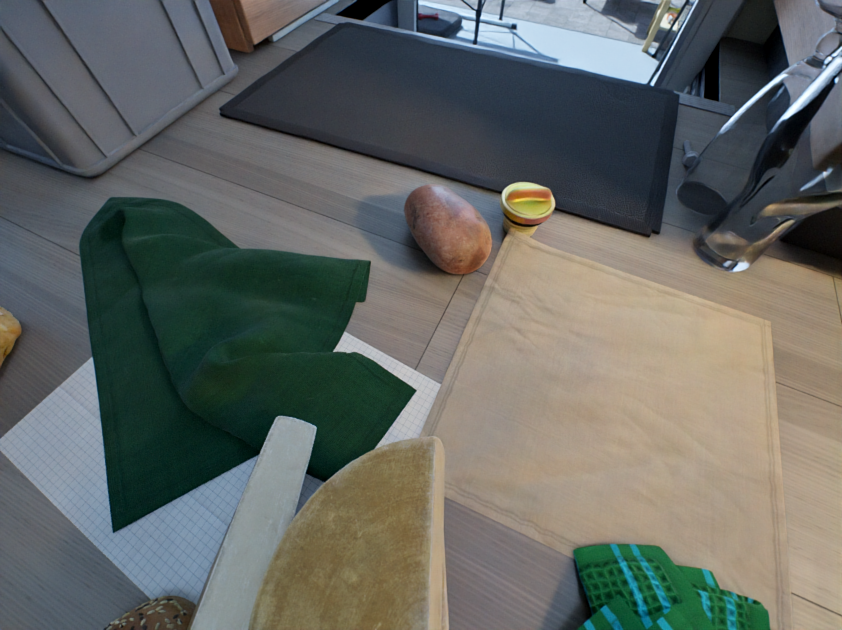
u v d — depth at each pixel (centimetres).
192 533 22.6
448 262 30.3
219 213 37.8
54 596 20.8
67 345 29.5
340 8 67.3
